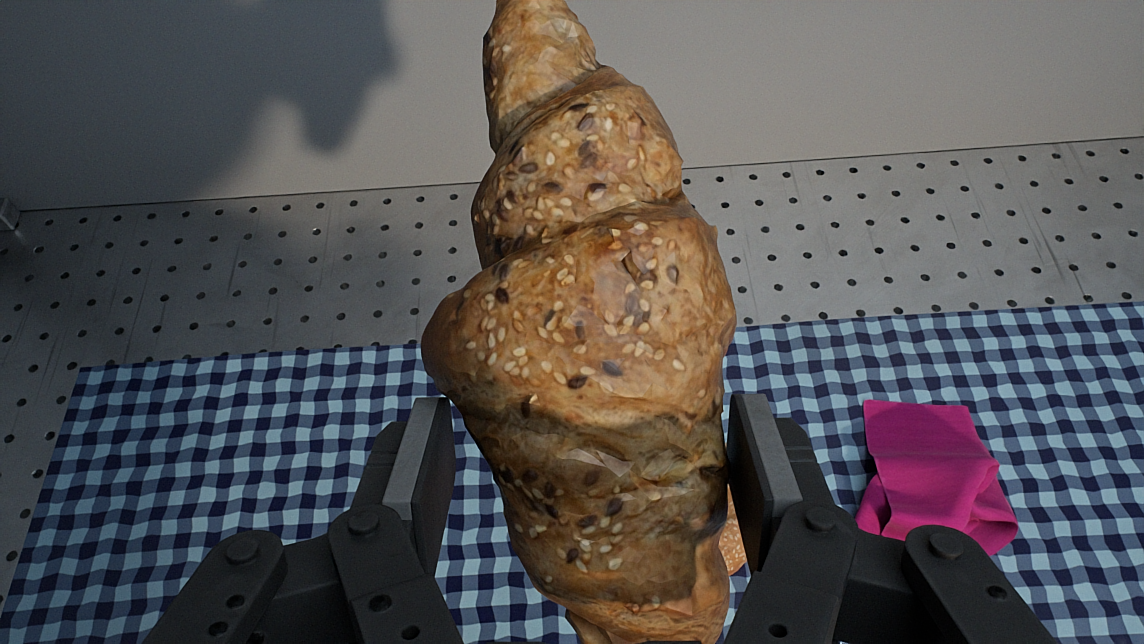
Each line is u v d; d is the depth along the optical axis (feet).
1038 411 1.751
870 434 1.729
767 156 2.132
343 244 2.056
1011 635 0.401
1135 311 1.873
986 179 2.097
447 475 0.596
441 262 2.016
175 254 2.057
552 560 0.550
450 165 2.094
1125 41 1.899
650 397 0.523
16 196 2.104
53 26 1.713
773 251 2.000
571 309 0.522
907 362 1.823
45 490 1.732
